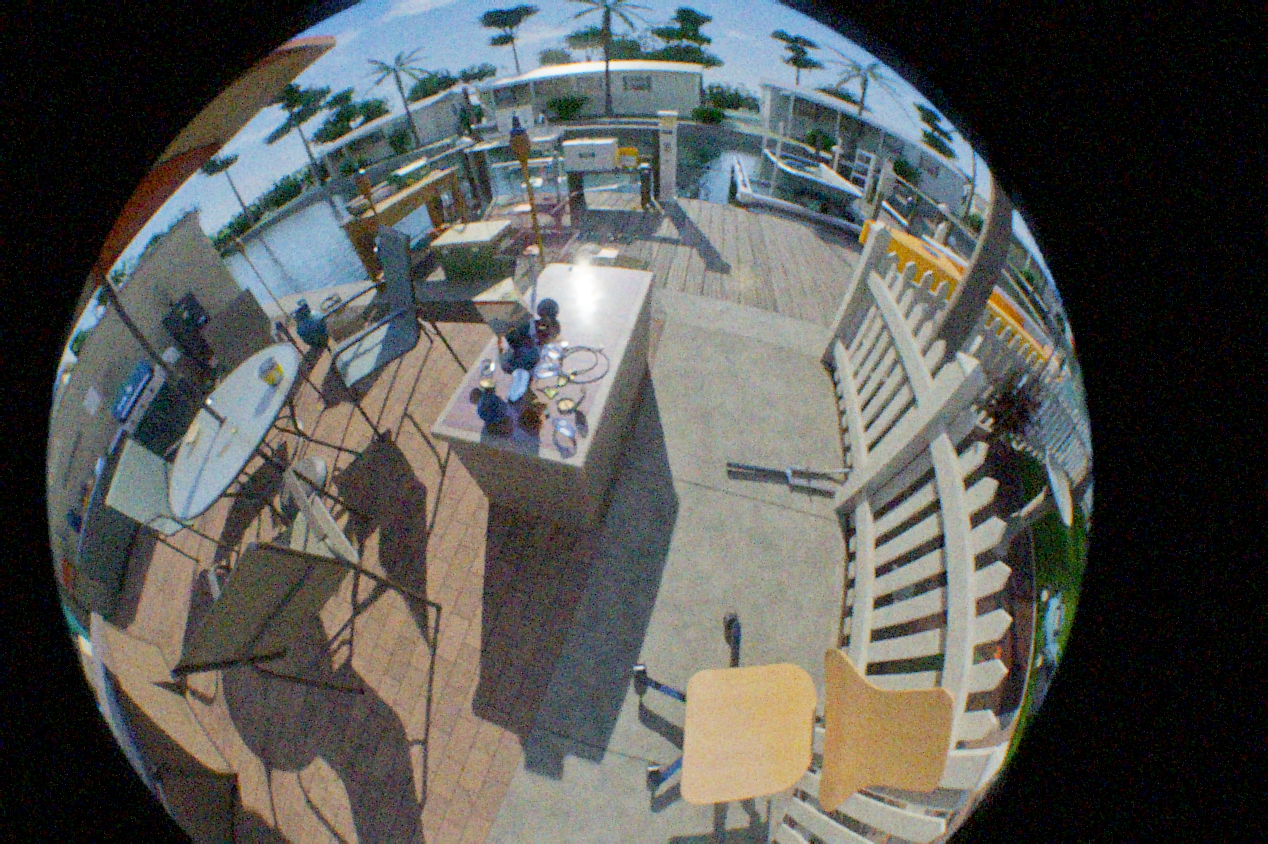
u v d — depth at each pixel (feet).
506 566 4.835
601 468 4.292
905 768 0.969
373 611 4.671
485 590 4.695
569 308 4.493
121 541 5.494
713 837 2.668
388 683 4.120
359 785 3.308
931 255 3.587
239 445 3.566
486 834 2.982
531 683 4.024
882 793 1.402
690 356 6.400
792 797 2.731
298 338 9.317
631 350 4.372
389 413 6.624
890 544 3.121
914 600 2.391
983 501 1.667
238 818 2.429
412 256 9.445
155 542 6.045
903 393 3.250
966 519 1.840
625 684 3.899
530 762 3.504
